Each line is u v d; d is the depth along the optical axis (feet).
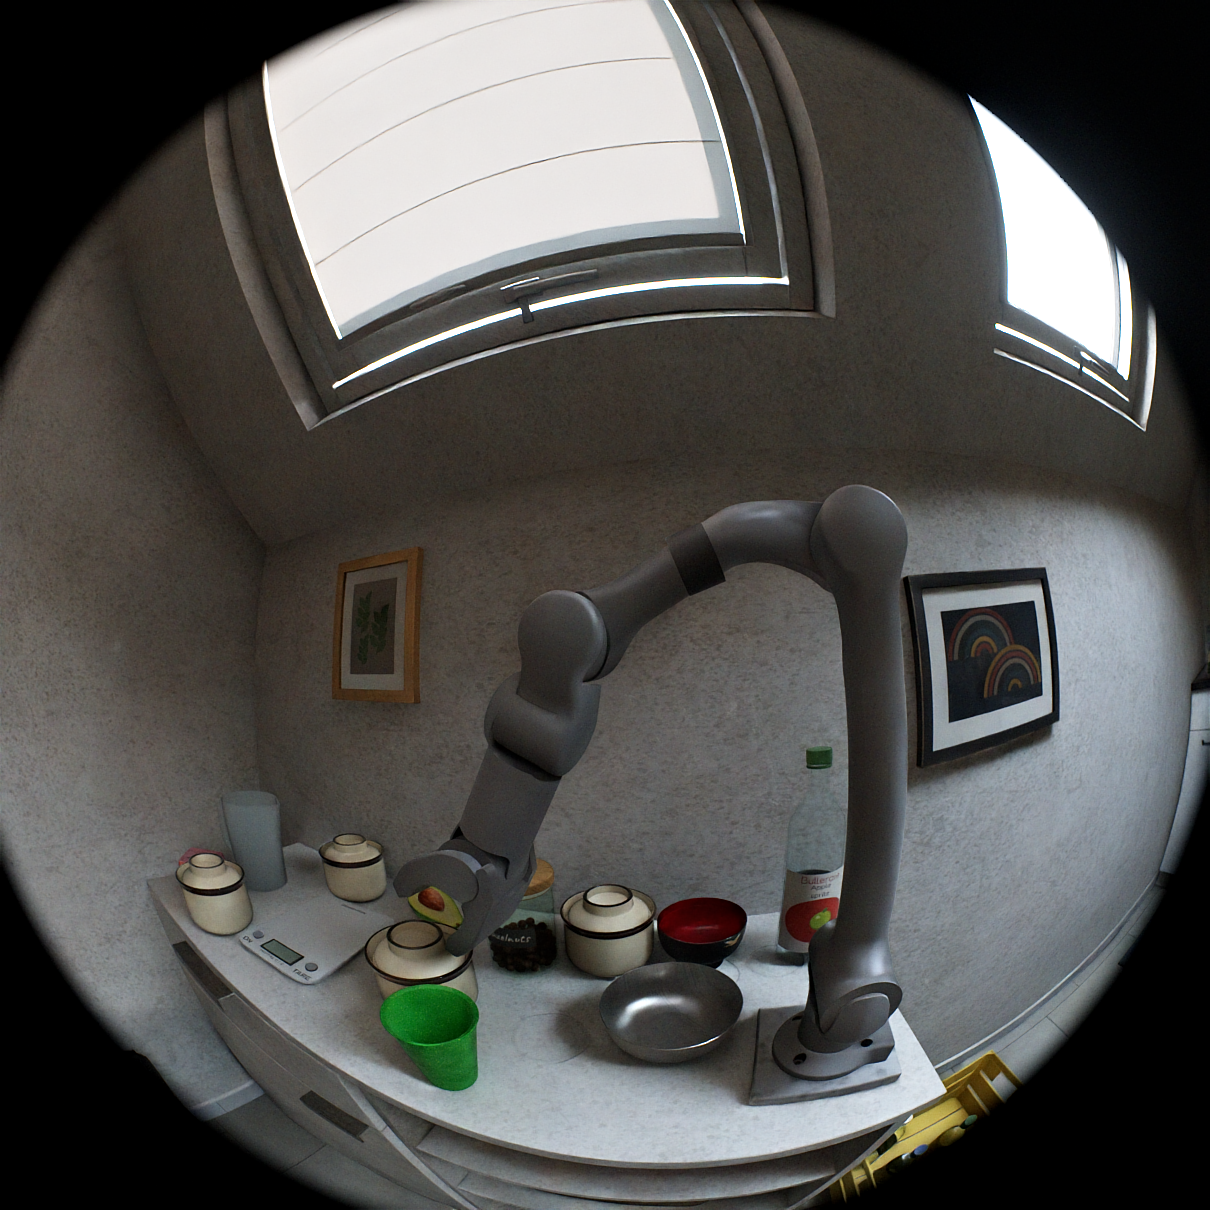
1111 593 1.057
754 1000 0.878
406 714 2.106
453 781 1.974
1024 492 1.441
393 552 2.238
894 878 0.577
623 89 0.603
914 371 1.352
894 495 1.700
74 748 0.742
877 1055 0.351
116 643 1.249
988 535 1.507
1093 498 1.178
